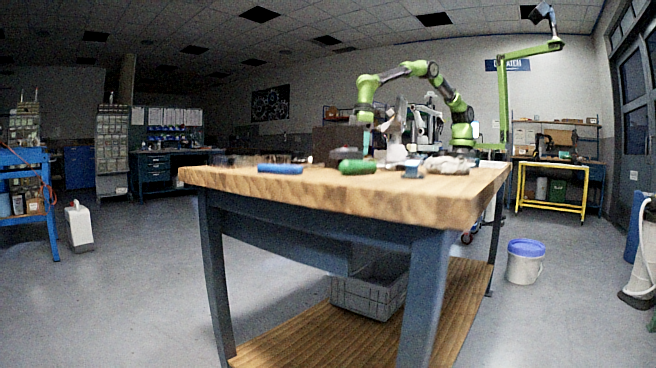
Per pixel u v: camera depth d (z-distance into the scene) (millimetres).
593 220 3052
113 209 3771
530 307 1356
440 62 5211
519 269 1675
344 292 1199
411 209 360
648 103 1695
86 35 3789
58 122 5107
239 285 1839
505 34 4258
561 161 3897
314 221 521
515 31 4124
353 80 6498
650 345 584
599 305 1135
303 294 1764
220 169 695
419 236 396
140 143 4721
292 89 7687
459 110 1159
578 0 2440
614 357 674
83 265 1742
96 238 2408
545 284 1595
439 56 5206
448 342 904
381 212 387
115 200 4479
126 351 967
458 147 1197
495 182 566
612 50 2550
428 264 389
